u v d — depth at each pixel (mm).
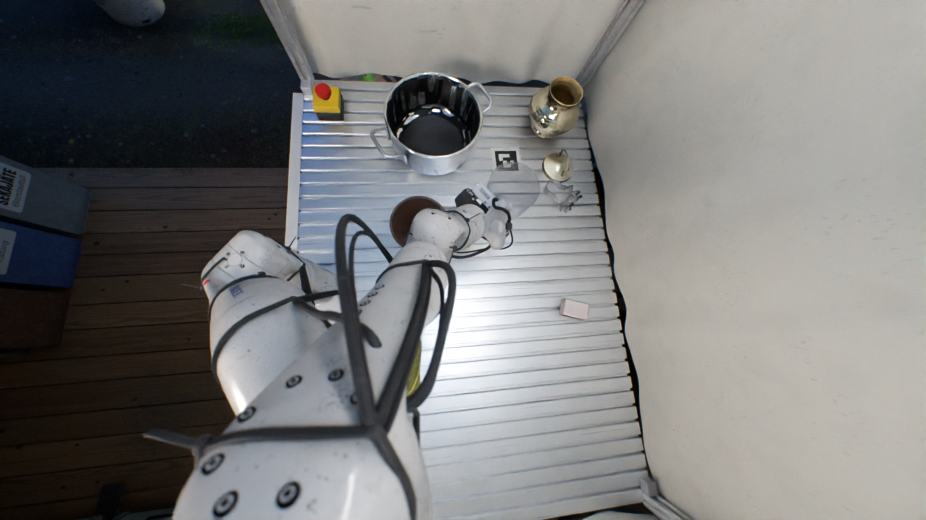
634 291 770
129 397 1330
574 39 797
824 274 404
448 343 734
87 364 1338
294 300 251
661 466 688
